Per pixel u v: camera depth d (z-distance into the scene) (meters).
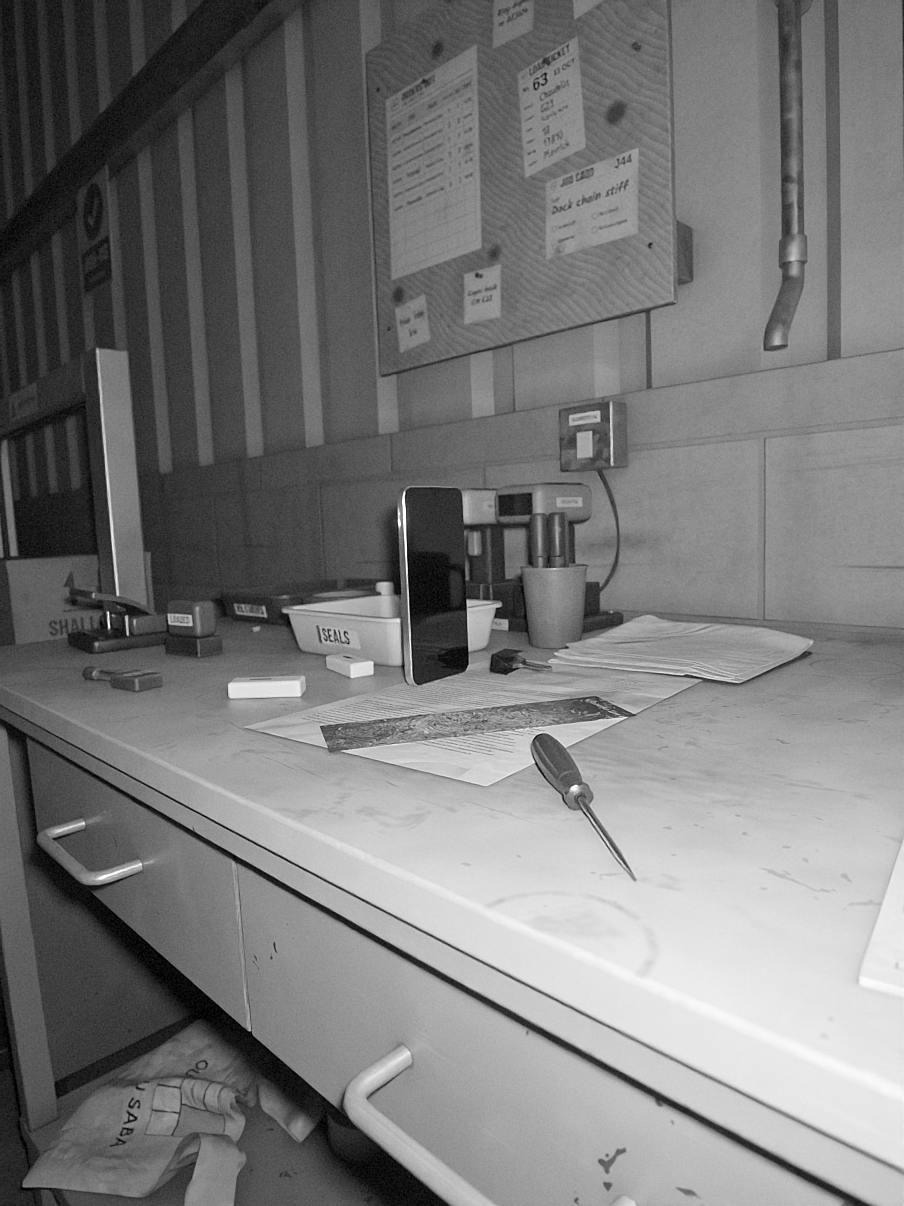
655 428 0.979
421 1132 0.342
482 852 0.309
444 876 0.289
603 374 1.105
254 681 0.610
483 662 0.718
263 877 0.420
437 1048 0.326
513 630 0.916
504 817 0.345
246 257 1.759
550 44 1.004
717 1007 0.204
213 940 0.478
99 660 0.825
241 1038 1.146
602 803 0.357
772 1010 0.202
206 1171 0.845
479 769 0.409
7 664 0.822
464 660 0.667
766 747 0.430
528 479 1.138
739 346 0.948
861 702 0.519
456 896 0.274
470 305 1.160
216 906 0.469
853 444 0.813
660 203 0.922
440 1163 0.277
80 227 2.247
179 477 1.949
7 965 0.942
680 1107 0.239
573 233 1.015
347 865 0.320
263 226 1.662
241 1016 0.462
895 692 0.542
